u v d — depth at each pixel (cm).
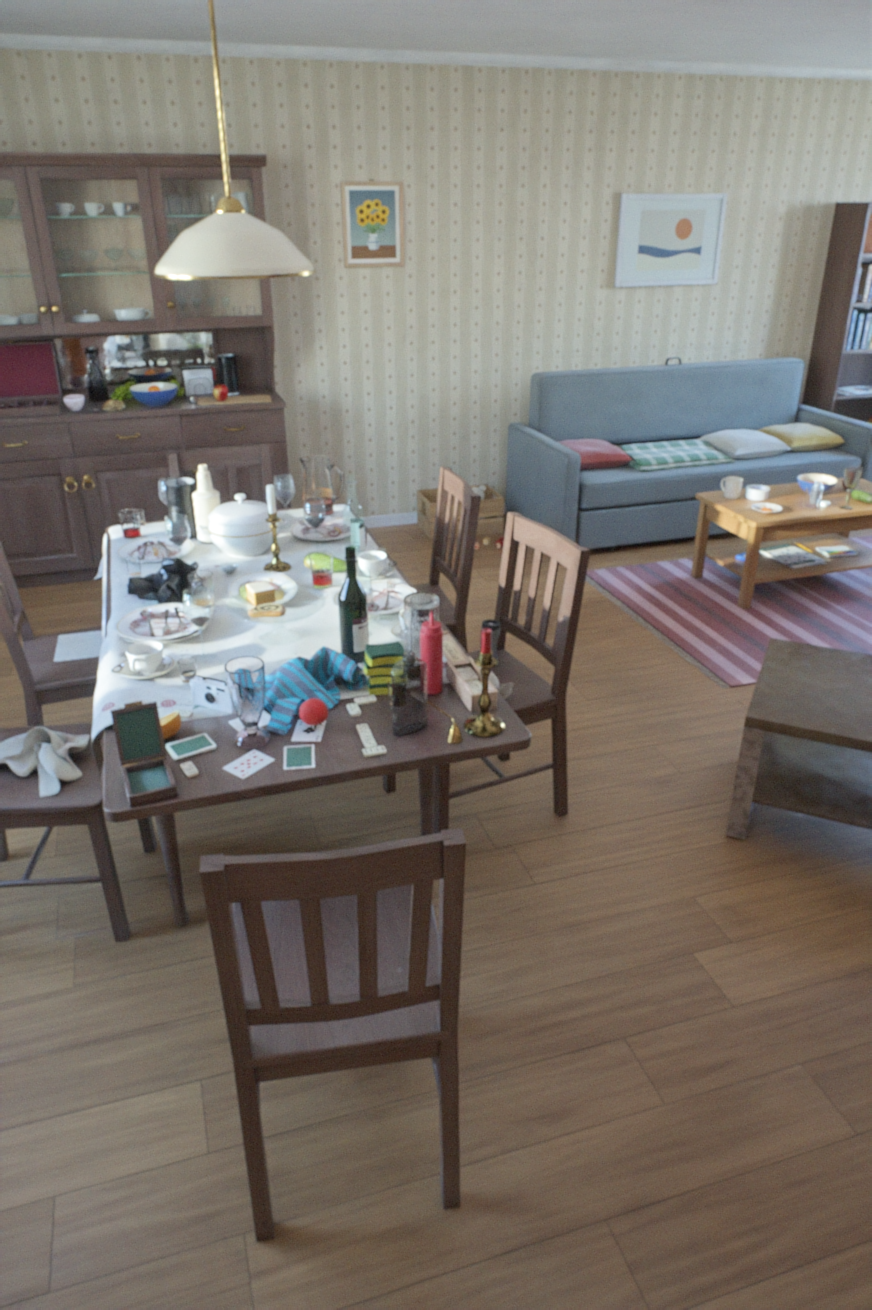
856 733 262.2
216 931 144.0
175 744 197.4
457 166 498.8
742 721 356.0
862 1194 186.4
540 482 528.3
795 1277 172.1
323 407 531.6
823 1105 204.8
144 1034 223.3
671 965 242.5
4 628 277.5
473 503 311.8
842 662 302.5
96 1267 174.4
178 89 445.9
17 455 452.6
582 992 234.4
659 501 520.7
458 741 198.4
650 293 562.7
